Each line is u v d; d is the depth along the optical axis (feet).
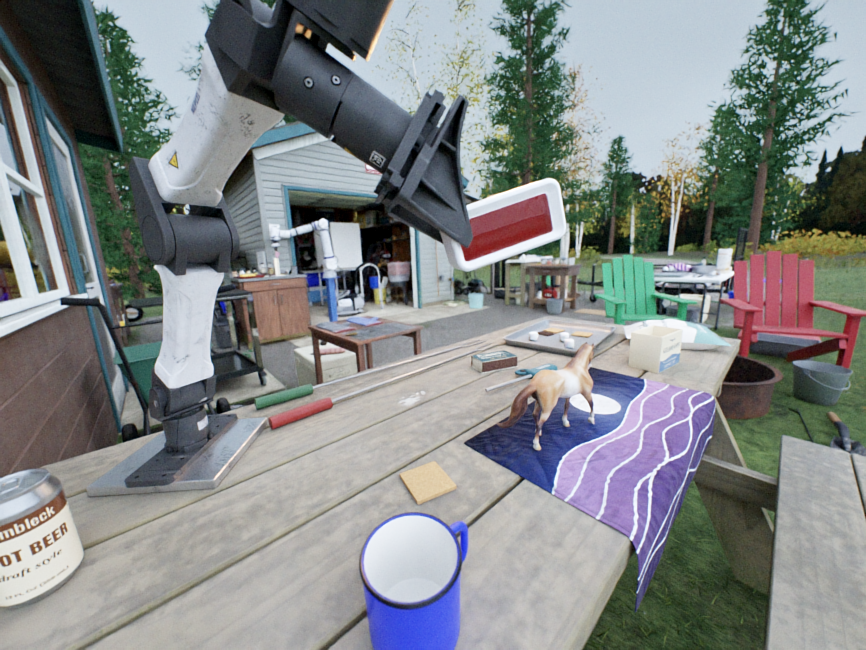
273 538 1.264
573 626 0.915
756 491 3.007
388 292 25.500
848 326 7.164
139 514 1.400
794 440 3.327
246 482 1.584
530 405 2.247
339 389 2.680
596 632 2.925
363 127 0.851
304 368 8.035
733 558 3.318
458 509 1.362
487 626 0.925
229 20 0.817
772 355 9.804
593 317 16.542
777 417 6.376
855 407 6.600
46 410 3.449
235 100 0.945
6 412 2.646
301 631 0.931
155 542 1.254
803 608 1.790
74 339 5.108
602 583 1.034
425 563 1.042
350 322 6.991
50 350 3.934
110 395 6.699
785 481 2.763
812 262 8.666
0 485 1.042
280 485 1.554
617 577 1.134
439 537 0.993
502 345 3.753
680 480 1.591
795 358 8.918
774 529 2.356
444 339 13.471
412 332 6.394
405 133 0.847
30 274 4.166
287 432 2.037
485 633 0.908
